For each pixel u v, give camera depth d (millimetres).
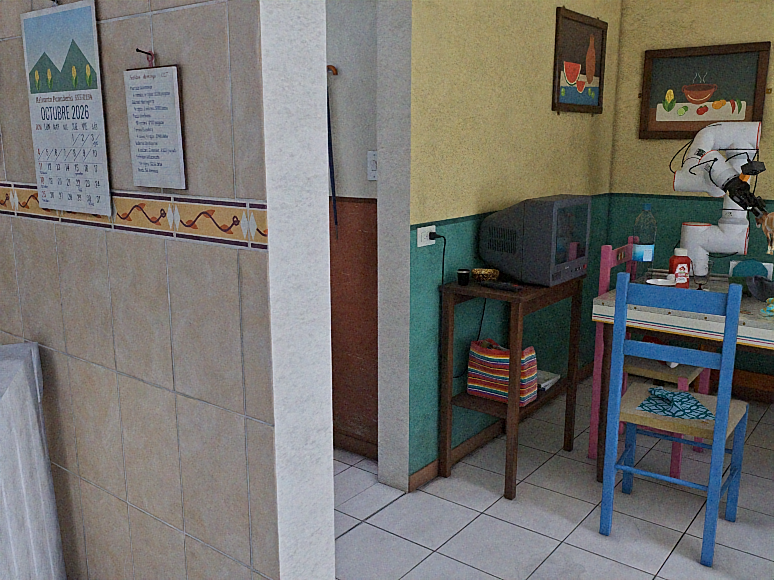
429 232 2659
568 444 3145
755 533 2501
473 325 3027
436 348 2817
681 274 2822
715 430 2216
